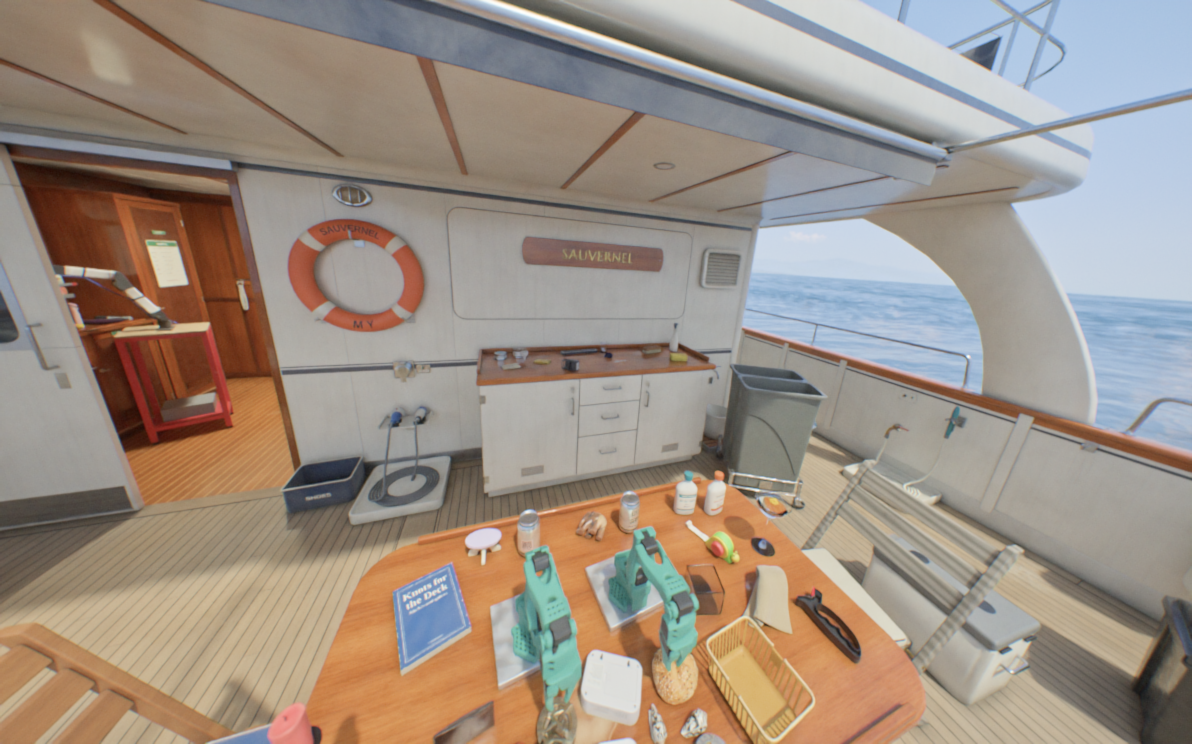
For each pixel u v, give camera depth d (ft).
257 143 5.338
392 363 7.053
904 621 4.649
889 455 8.861
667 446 8.109
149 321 8.622
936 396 7.868
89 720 2.039
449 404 7.725
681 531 3.488
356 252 6.312
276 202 5.720
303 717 1.264
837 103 2.881
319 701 2.011
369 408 7.136
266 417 9.631
